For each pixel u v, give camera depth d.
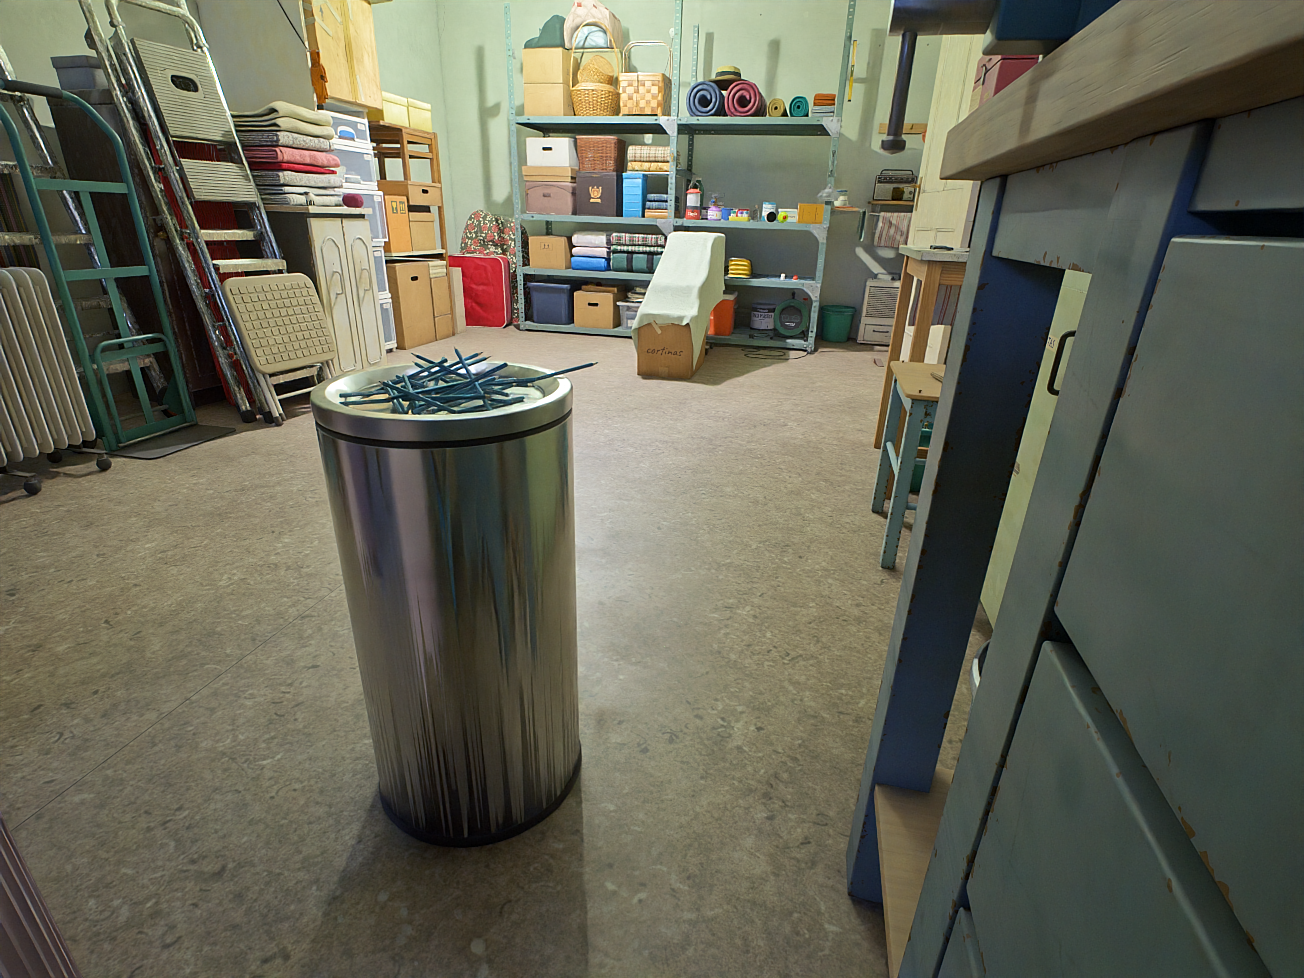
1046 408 1.139
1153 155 0.275
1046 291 0.541
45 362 1.954
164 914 0.797
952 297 2.374
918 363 1.820
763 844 0.913
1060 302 1.134
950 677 0.694
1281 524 0.180
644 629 1.382
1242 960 0.186
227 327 2.497
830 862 0.891
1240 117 0.227
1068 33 0.402
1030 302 0.546
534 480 0.744
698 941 0.788
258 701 1.144
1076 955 0.261
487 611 0.763
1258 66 0.168
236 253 2.726
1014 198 0.490
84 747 1.035
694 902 0.833
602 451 2.421
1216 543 0.207
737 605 1.480
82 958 0.748
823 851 0.906
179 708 1.122
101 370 2.153
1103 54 0.252
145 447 2.286
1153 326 0.261
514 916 0.809
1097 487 0.292
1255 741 0.180
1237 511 0.199
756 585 1.564
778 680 1.242
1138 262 0.277
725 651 1.320
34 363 1.916
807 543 1.778
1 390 1.862
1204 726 0.202
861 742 1.100
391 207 3.761
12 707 1.111
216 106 2.466
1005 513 1.288
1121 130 0.279
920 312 1.856
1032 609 0.346
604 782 1.005
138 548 1.633
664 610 1.451
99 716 1.098
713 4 4.447
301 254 2.745
